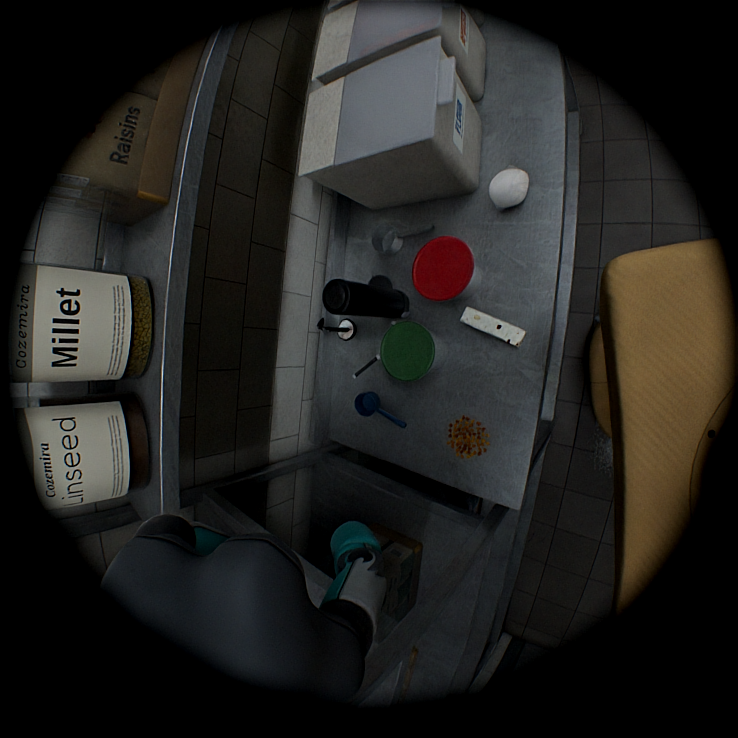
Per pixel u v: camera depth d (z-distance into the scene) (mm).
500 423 675
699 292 191
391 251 814
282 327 817
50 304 289
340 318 951
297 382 881
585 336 1318
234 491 714
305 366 897
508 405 666
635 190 1181
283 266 795
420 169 616
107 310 337
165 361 377
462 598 673
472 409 712
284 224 780
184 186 364
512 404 661
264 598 86
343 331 872
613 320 228
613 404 290
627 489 220
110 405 379
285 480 890
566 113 597
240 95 628
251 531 545
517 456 653
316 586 442
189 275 615
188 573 92
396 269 834
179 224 367
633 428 218
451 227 744
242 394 748
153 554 95
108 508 530
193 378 649
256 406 784
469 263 607
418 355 672
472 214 713
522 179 603
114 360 356
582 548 1291
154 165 349
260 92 664
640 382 215
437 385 763
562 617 1309
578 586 1284
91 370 344
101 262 488
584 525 1294
